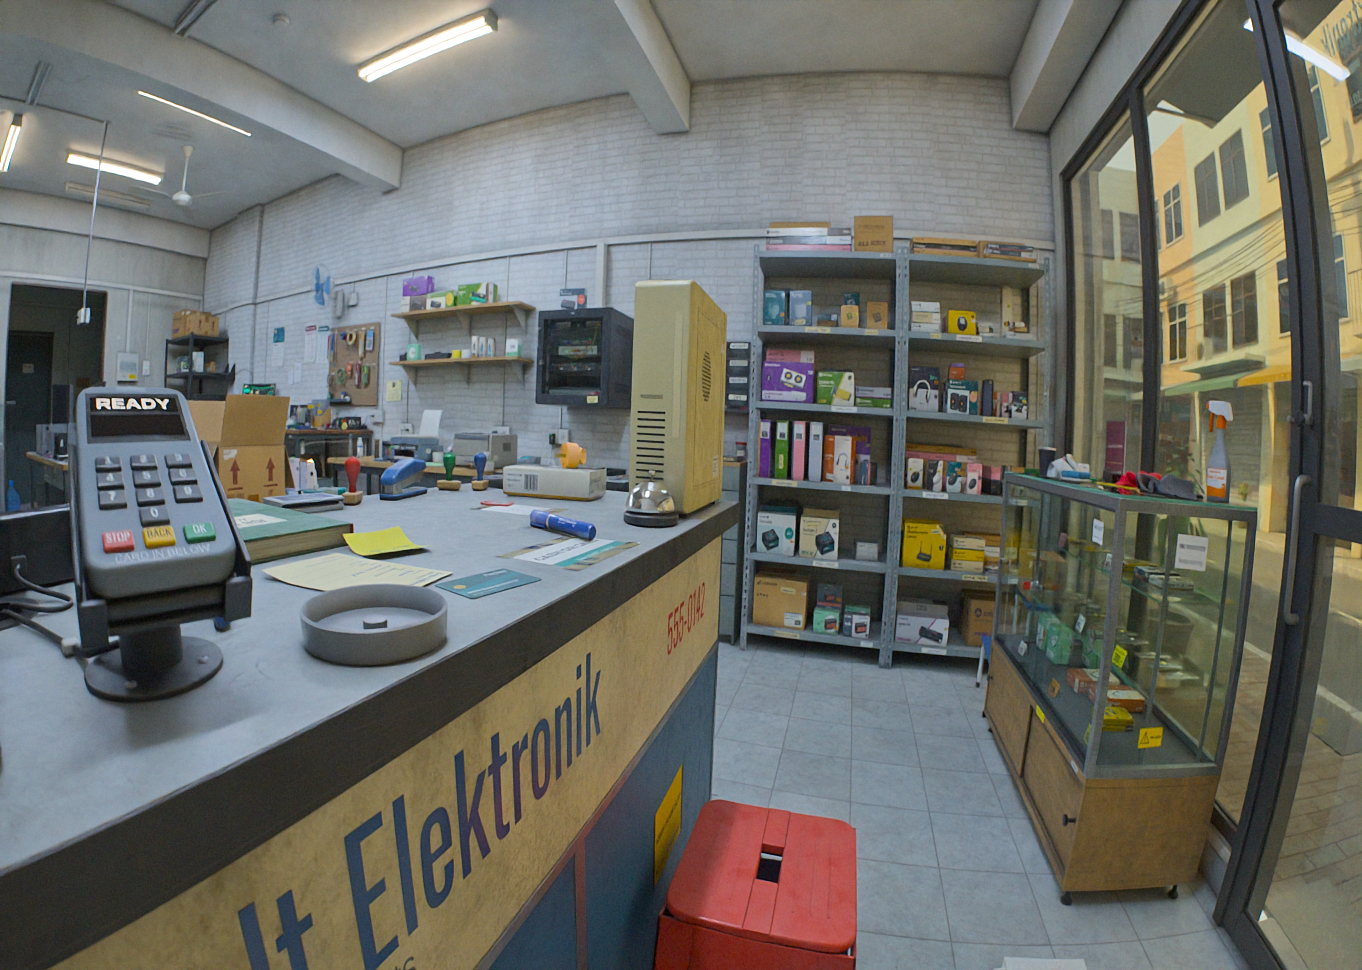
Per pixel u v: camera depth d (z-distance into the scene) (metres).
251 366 5.460
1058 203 2.974
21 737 0.126
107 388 0.232
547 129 4.151
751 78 3.648
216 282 5.771
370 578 0.449
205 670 0.235
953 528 3.395
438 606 0.363
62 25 1.481
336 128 3.851
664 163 3.872
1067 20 2.056
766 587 3.394
